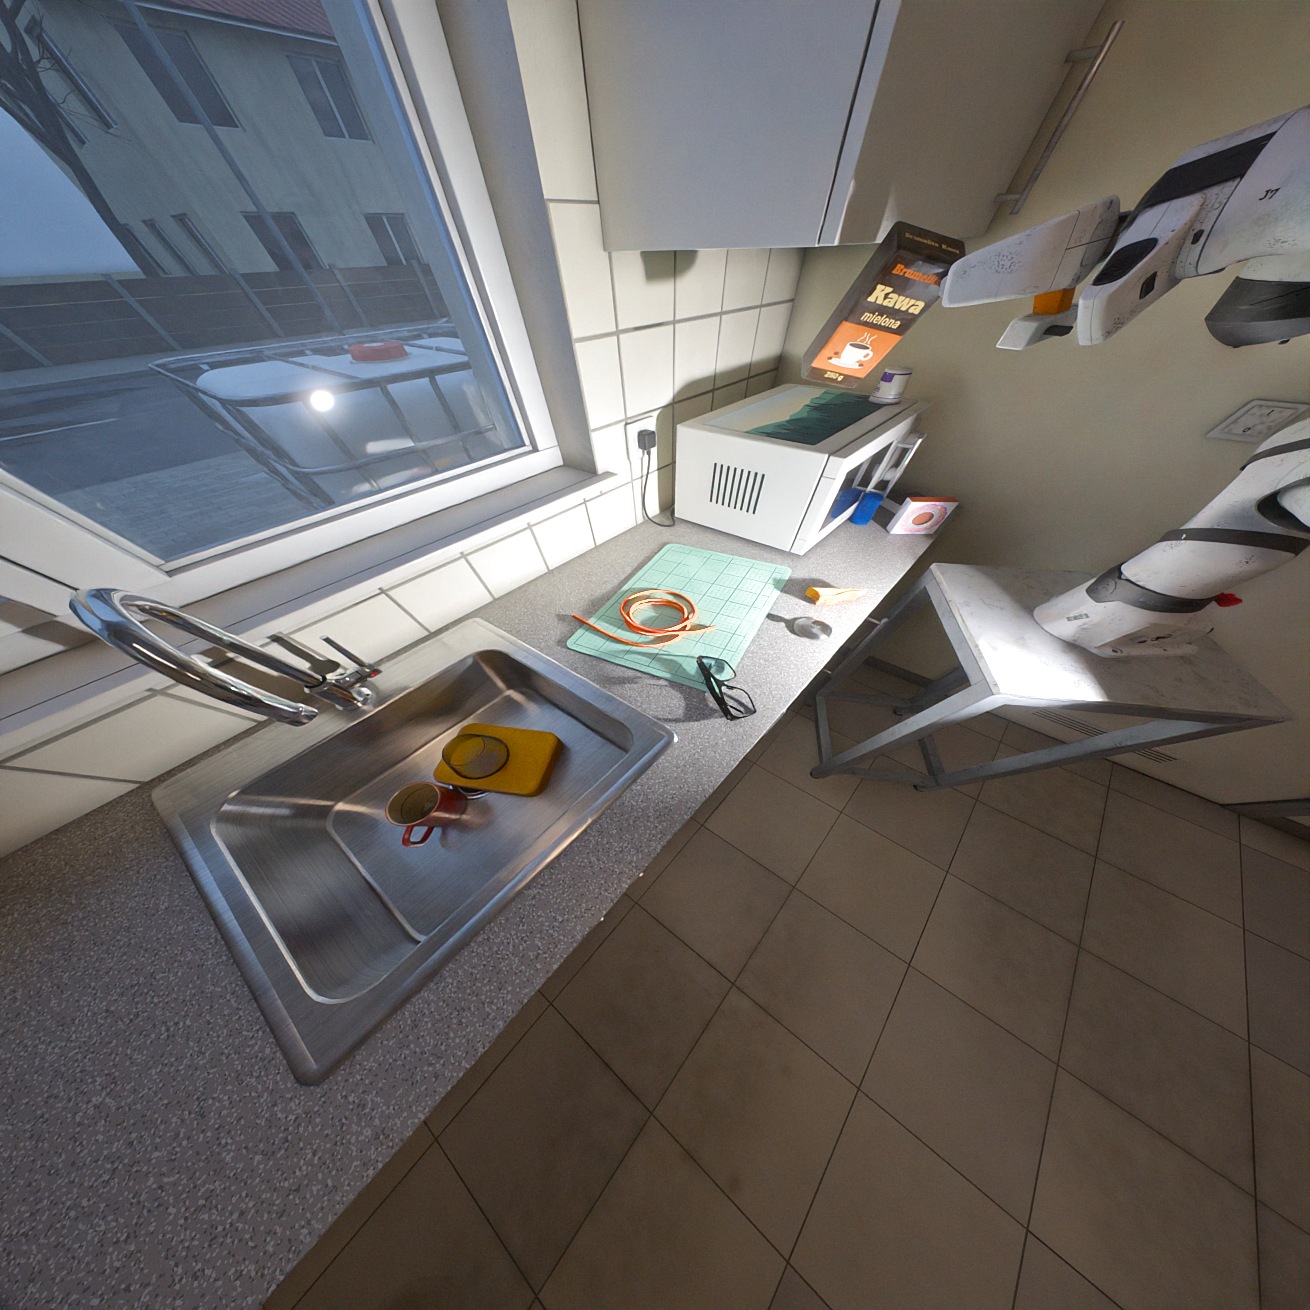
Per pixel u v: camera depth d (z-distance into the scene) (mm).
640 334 632
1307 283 289
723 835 1214
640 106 391
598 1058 888
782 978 976
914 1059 875
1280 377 598
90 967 385
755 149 370
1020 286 310
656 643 673
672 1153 793
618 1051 895
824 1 293
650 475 882
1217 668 590
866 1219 735
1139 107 505
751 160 377
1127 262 283
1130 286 289
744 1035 908
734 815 1256
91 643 460
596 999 958
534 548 765
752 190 392
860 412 770
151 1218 284
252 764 532
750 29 320
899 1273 696
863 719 1493
